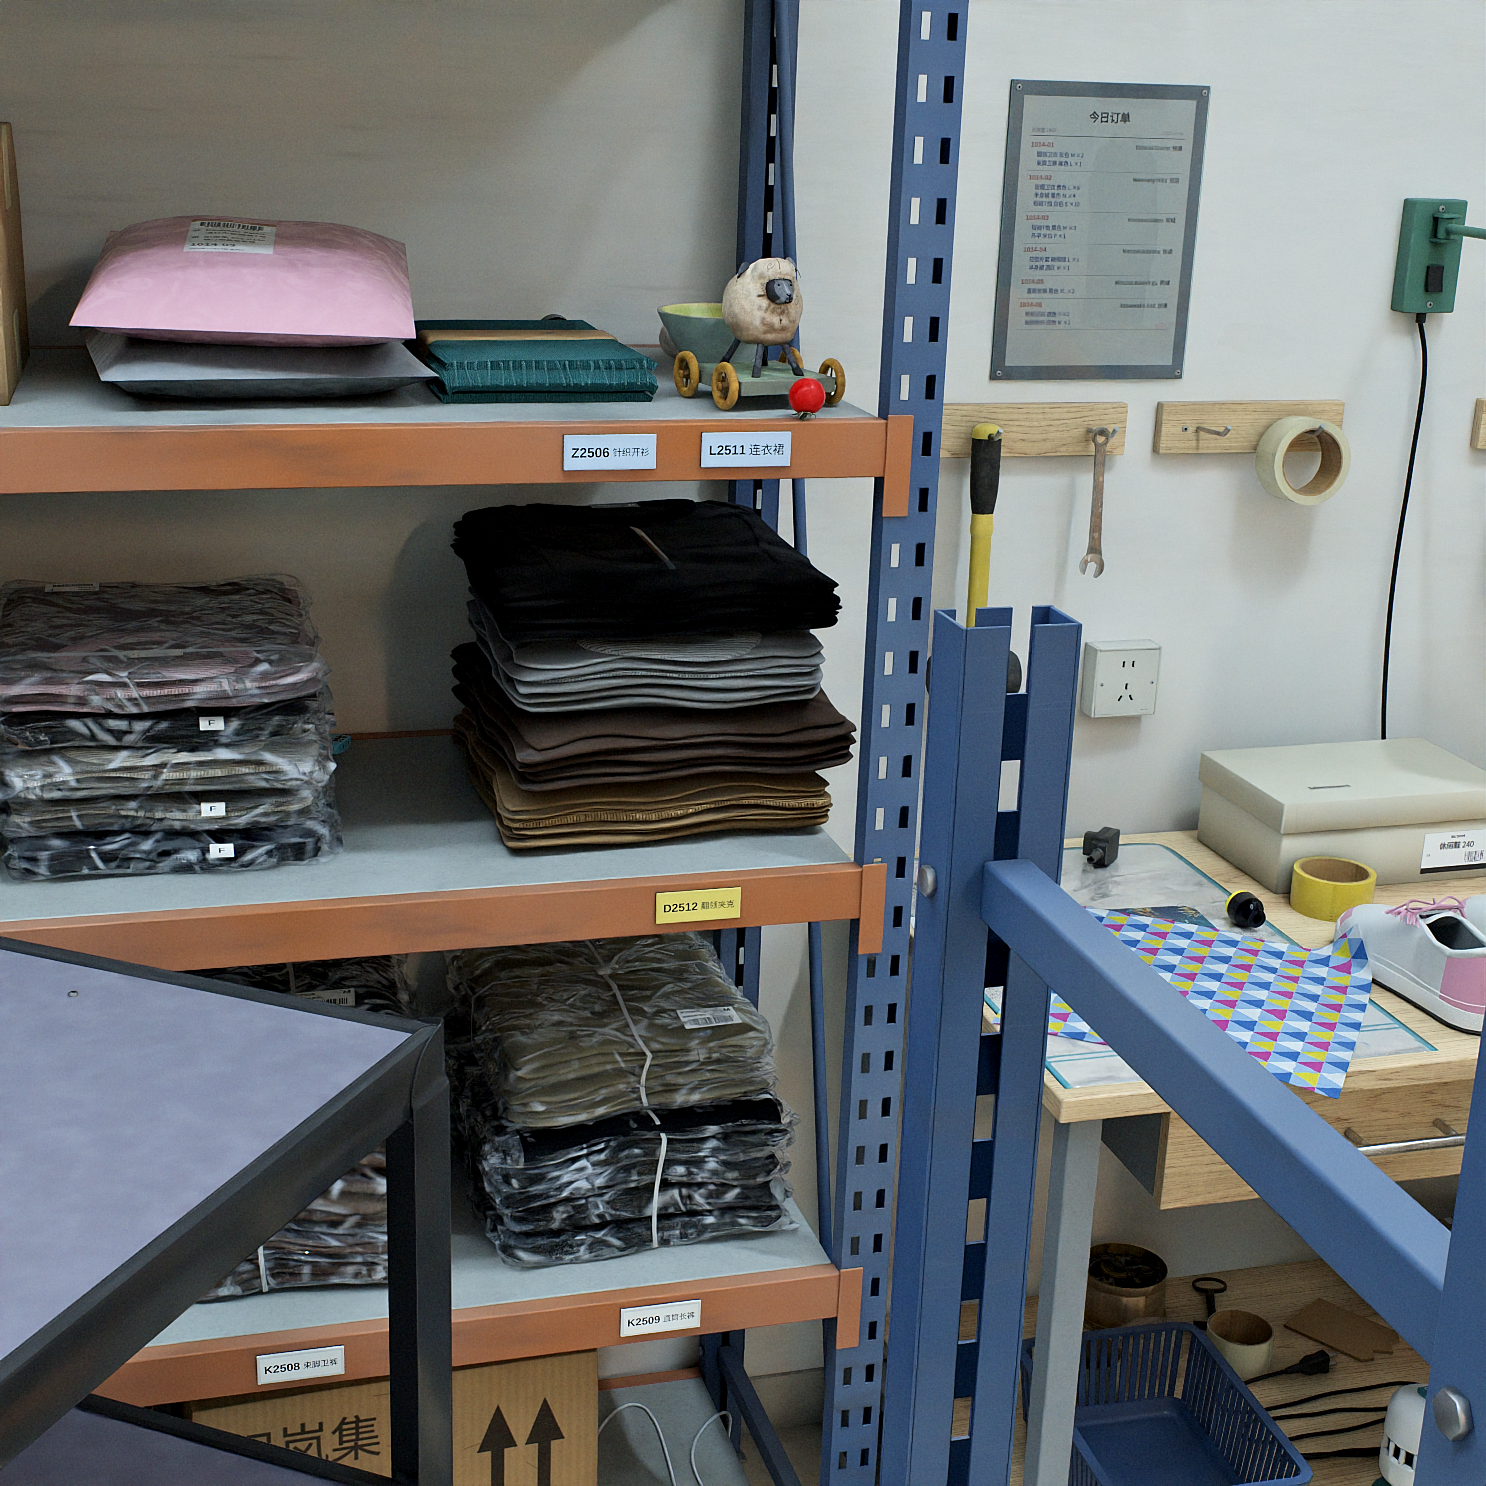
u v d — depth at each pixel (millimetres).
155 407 1848
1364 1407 2619
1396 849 2549
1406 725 2789
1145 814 2722
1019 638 2599
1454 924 2251
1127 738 2682
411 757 2314
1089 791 2690
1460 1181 537
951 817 856
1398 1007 2229
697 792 2089
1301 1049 2122
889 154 2377
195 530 2294
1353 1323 2793
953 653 842
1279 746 2688
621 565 2038
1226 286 2534
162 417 1802
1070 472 2551
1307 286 2563
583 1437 2294
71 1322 1147
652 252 2338
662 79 2285
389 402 1916
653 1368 2771
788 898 2033
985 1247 958
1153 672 2624
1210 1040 713
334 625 2366
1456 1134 2150
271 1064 1449
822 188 2368
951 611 860
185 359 1831
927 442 1962
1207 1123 695
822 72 2329
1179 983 2253
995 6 2359
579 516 2187
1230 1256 2973
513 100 2250
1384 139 2532
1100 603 2615
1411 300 2574
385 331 1835
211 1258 1266
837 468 1917
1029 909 823
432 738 2379
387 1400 2205
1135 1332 2556
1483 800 2559
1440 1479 552
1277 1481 2295
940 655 856
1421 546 2714
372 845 2060
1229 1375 2477
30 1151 1326
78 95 2136
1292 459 2627
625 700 2029
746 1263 2189
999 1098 902
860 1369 2219
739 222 2325
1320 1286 2884
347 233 2019
